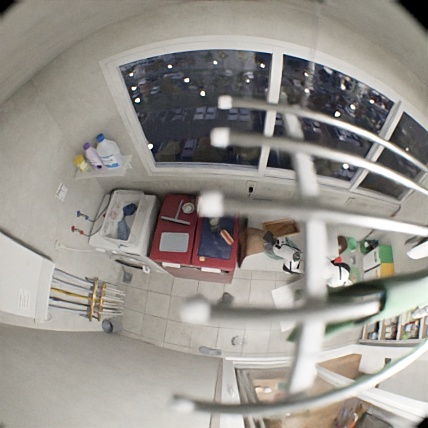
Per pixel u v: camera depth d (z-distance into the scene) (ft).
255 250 4.690
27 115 2.079
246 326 6.259
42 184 3.250
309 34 1.210
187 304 0.487
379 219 0.529
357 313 0.410
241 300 6.721
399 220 0.511
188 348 6.044
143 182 5.497
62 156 3.792
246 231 5.275
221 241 4.779
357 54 1.088
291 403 0.313
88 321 5.078
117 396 1.710
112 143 3.554
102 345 4.119
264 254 5.066
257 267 6.497
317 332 0.457
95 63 1.940
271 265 6.069
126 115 3.276
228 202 0.618
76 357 2.503
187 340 6.194
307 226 0.621
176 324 6.502
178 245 4.828
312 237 0.600
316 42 1.295
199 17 1.337
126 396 1.819
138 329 6.452
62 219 4.176
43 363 1.453
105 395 1.587
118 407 1.387
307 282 0.543
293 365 0.442
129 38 1.608
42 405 0.511
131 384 2.354
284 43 1.530
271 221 5.126
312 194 0.673
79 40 1.269
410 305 0.339
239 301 6.712
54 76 1.870
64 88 2.269
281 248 3.943
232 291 6.905
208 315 0.476
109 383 2.062
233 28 1.485
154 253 4.797
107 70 2.154
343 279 2.729
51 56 1.066
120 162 4.107
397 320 3.453
